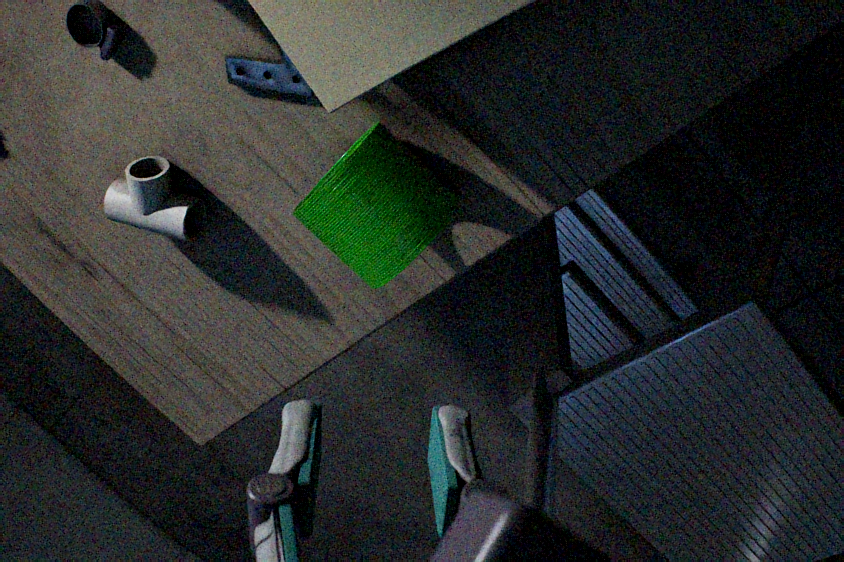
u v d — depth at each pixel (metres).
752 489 0.696
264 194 0.565
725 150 1.338
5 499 2.629
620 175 1.439
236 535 2.791
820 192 1.318
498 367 1.835
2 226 0.700
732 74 0.404
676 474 0.714
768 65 0.394
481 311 1.749
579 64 0.431
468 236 0.528
